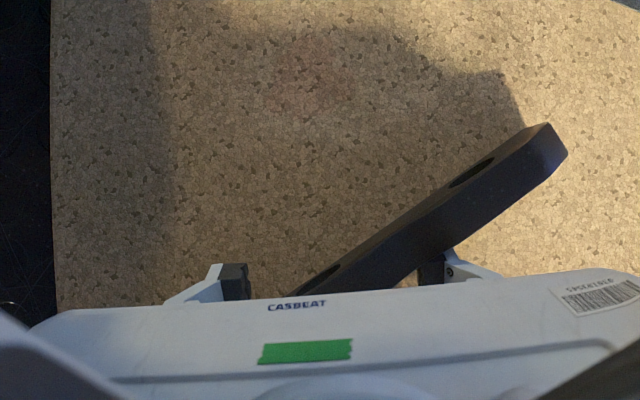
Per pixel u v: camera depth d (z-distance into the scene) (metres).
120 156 0.218
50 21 0.220
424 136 0.222
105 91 0.218
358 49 0.222
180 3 0.220
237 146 0.219
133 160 0.218
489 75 0.223
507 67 0.223
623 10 0.225
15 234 0.219
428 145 0.222
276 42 0.221
